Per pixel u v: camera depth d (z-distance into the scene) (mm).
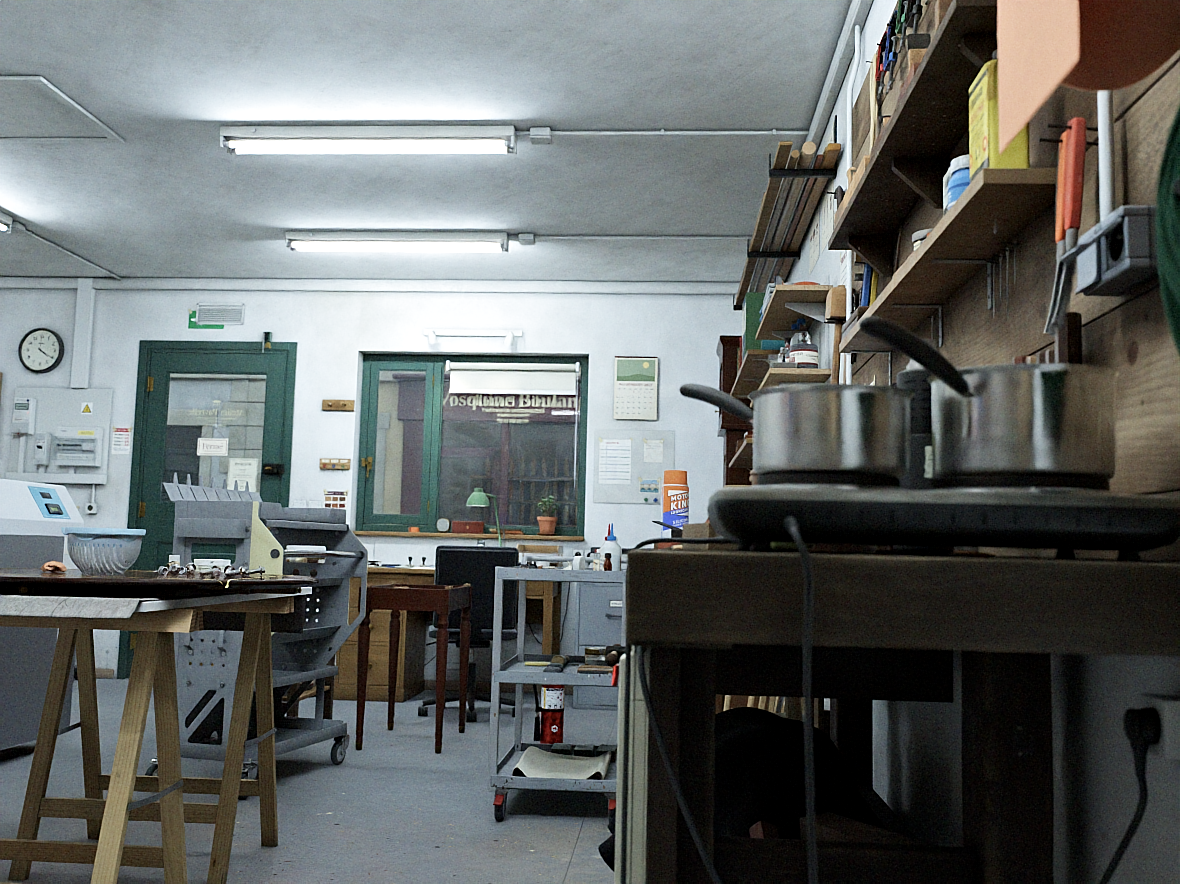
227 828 2854
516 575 3649
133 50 3891
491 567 5699
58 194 5538
